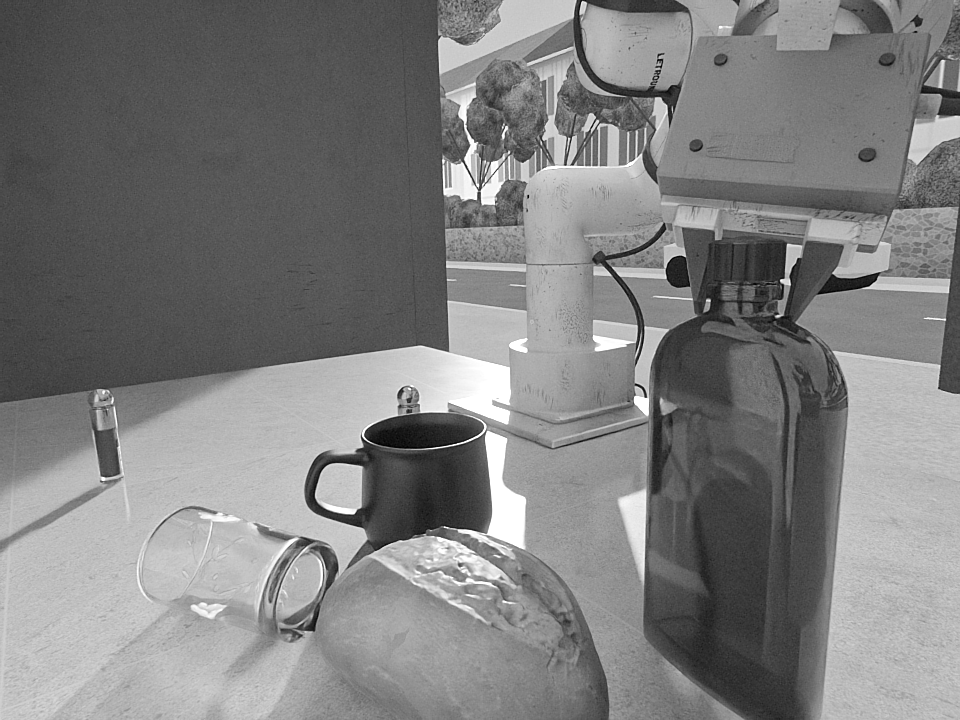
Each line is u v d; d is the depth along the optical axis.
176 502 0.541
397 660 0.247
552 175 0.710
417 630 0.248
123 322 2.525
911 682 0.307
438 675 0.238
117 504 0.540
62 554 0.455
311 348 2.985
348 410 0.817
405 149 3.116
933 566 0.411
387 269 3.152
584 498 0.528
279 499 0.542
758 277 0.265
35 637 0.360
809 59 0.294
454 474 0.421
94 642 0.354
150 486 0.578
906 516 0.482
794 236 0.304
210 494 0.556
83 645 0.351
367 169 3.019
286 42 2.728
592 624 0.358
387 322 3.194
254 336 2.826
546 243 0.714
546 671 0.241
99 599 0.396
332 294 3.007
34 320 2.358
